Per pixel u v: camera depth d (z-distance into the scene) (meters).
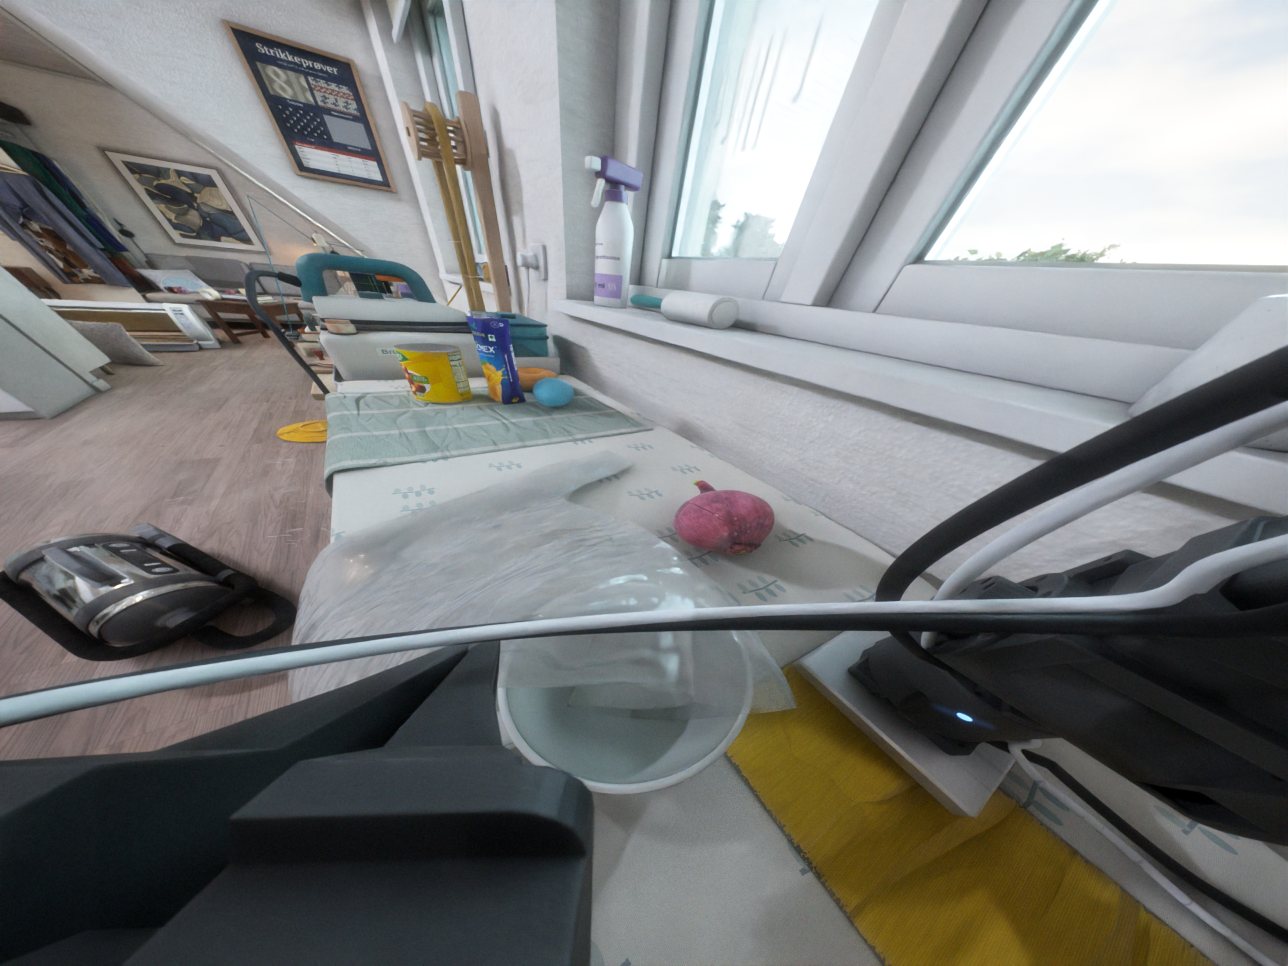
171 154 3.349
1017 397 0.234
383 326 0.609
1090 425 0.198
